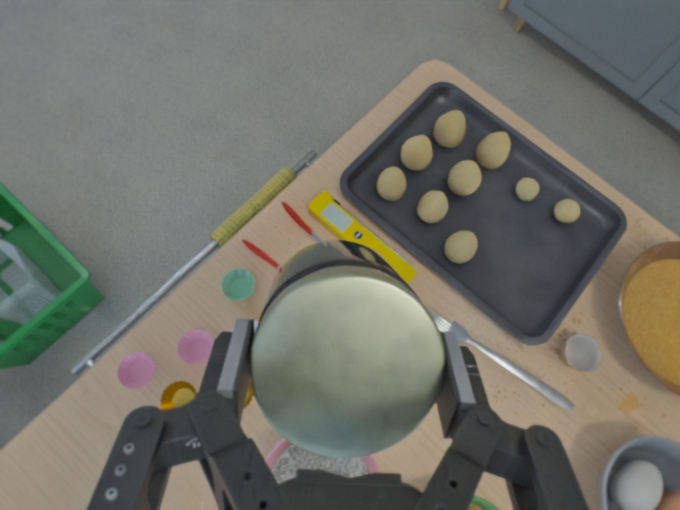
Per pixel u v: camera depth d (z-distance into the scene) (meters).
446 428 0.169
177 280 0.593
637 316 0.539
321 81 1.542
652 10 1.277
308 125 1.484
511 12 1.704
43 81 1.461
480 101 0.650
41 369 1.192
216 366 0.166
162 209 1.356
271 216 0.571
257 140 1.453
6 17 1.526
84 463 0.470
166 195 1.370
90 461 0.471
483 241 0.581
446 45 1.631
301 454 0.452
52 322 1.113
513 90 1.591
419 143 0.558
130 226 1.332
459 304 0.554
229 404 0.154
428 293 0.555
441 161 0.613
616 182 1.505
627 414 0.528
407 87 0.648
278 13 1.619
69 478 0.465
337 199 0.585
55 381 1.185
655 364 0.521
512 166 0.619
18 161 1.369
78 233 1.313
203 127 1.452
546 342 0.547
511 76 1.610
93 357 0.556
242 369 0.163
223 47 1.555
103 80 1.479
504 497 0.490
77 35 1.525
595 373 0.540
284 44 1.578
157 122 1.446
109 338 0.562
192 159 1.414
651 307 0.543
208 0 1.613
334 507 0.126
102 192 1.358
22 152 1.379
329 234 0.569
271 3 1.631
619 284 0.578
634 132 1.574
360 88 1.545
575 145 1.539
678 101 1.405
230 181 1.401
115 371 0.500
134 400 0.492
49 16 1.541
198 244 1.330
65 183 1.358
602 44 1.441
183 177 1.393
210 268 0.544
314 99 1.517
